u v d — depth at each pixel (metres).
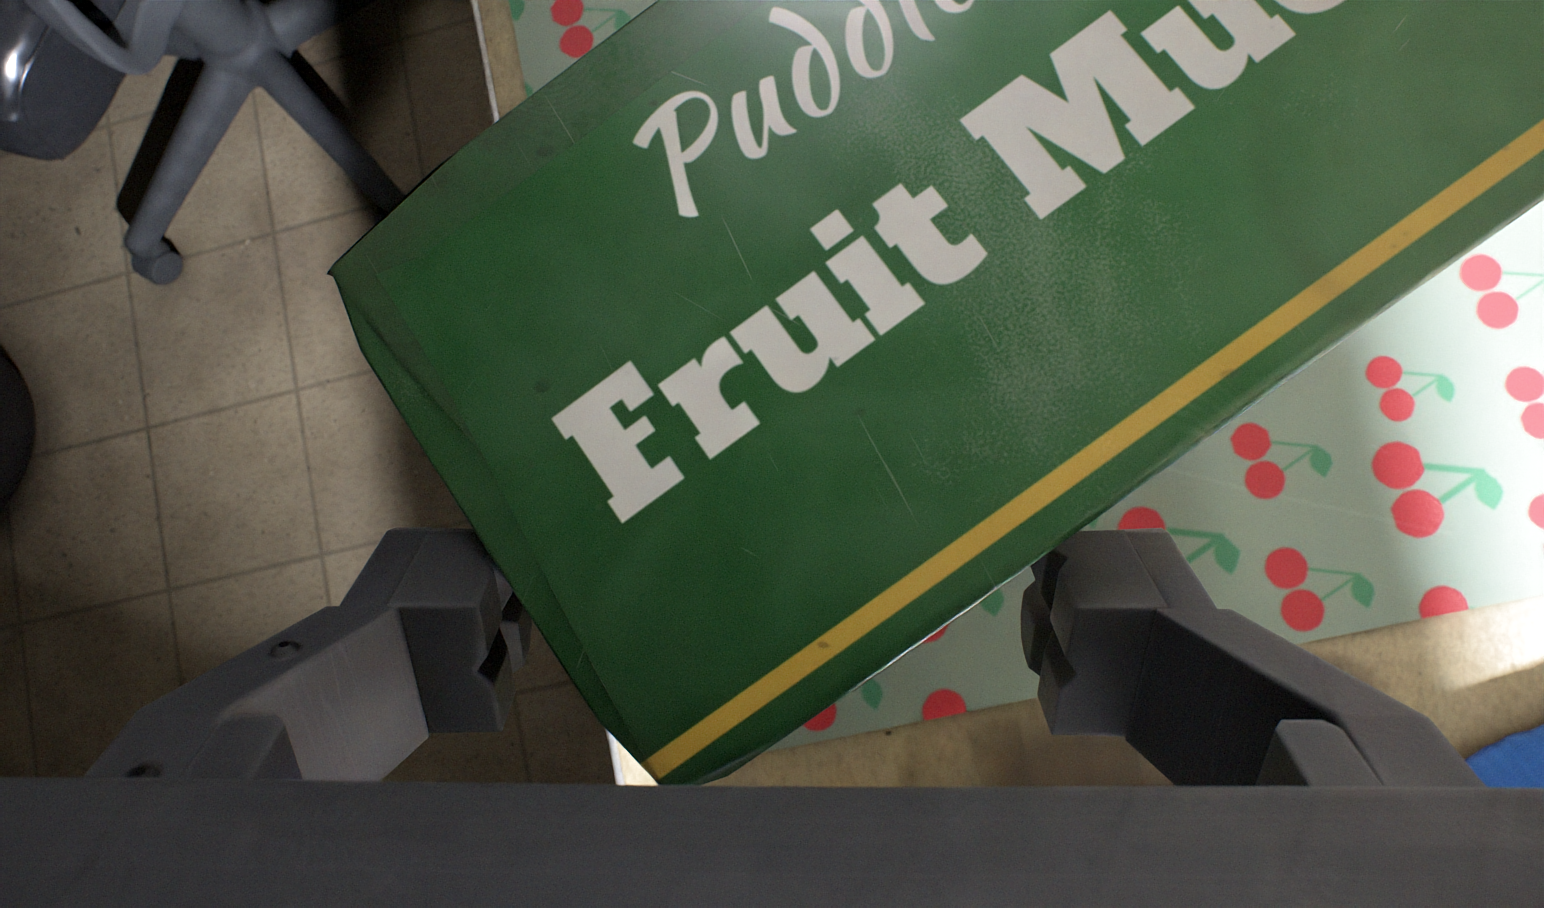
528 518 0.097
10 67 0.809
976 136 0.095
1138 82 0.094
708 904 0.058
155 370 1.354
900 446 0.093
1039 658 0.114
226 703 0.084
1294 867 0.060
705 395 0.096
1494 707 0.279
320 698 0.092
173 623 1.309
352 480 1.297
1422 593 0.282
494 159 0.102
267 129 1.372
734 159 0.098
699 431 0.096
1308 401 0.292
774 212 0.097
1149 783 0.288
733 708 0.092
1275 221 0.091
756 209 0.098
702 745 0.092
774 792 0.067
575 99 0.101
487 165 0.102
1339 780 0.076
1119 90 0.094
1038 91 0.095
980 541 0.091
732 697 0.092
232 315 1.347
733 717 0.092
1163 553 0.106
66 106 0.858
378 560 0.106
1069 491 0.090
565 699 1.227
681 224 0.098
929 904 0.058
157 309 1.364
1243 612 0.288
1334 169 0.090
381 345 0.102
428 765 1.241
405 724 0.103
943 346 0.094
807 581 0.093
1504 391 0.285
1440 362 0.288
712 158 0.099
